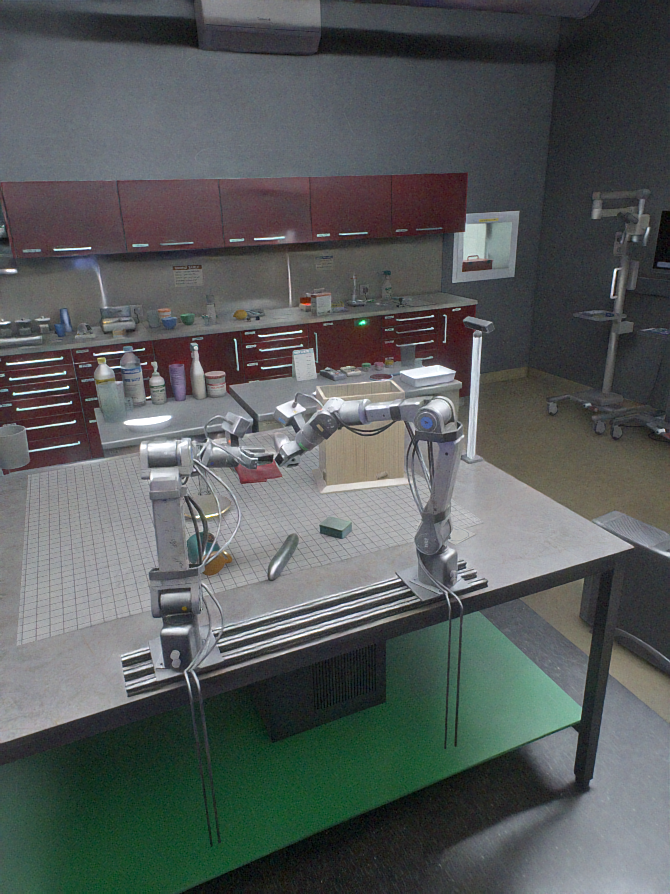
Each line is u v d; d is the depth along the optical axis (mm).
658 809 1876
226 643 1306
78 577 1591
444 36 4783
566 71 5127
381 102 4759
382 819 1866
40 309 4316
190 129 4317
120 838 1594
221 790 1707
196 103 4280
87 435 4247
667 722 2171
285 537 1741
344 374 3066
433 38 4755
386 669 2112
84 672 1271
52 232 3905
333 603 1440
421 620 1440
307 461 2235
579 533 1714
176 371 2826
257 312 4751
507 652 2172
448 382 2965
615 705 2245
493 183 5348
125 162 4231
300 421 1541
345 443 1958
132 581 1565
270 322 4434
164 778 1749
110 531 1807
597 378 5358
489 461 4278
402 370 3194
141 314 4571
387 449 1992
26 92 3906
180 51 4148
